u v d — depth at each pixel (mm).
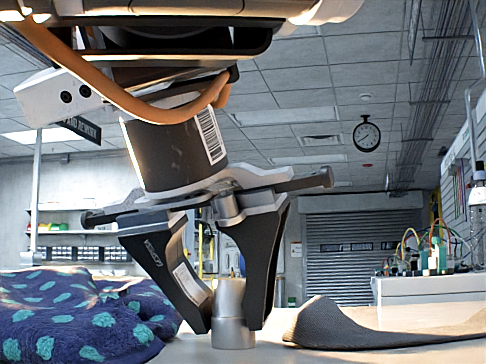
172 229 360
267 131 7016
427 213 11780
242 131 7037
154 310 435
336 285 11932
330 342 352
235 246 12648
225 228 343
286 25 170
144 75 221
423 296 943
